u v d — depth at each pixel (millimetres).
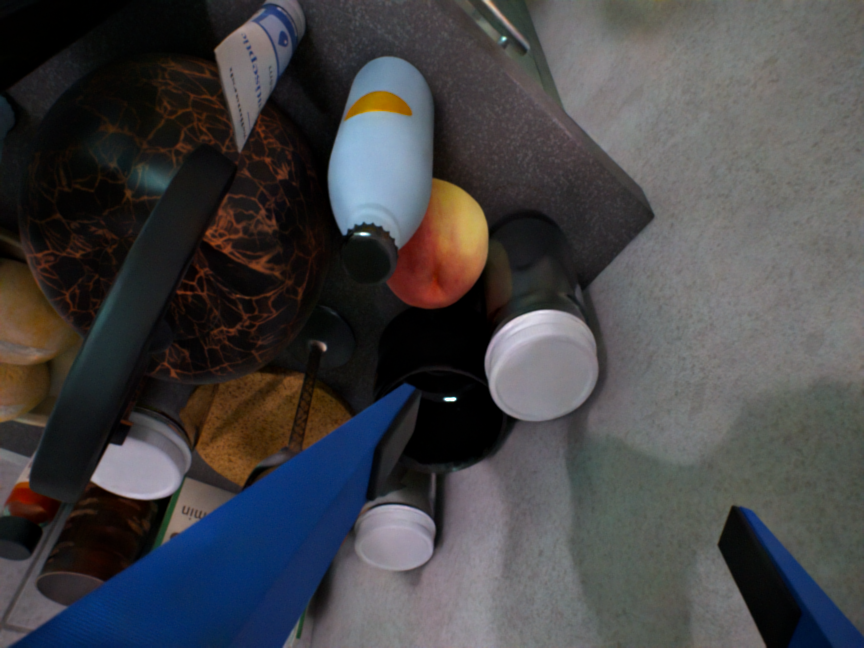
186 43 315
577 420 391
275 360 483
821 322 264
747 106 363
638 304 382
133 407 328
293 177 286
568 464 382
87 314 282
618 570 311
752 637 237
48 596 489
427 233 323
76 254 260
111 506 506
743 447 274
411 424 127
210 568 62
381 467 102
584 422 384
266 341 301
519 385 324
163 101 248
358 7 306
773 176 322
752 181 335
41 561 527
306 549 72
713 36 425
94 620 52
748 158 345
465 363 387
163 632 53
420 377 484
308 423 524
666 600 279
